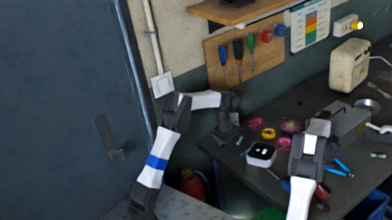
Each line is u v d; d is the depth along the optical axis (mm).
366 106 1742
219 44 1510
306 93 1899
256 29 1615
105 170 1435
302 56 1917
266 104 1850
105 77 1295
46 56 1147
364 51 1787
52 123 1235
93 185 1425
